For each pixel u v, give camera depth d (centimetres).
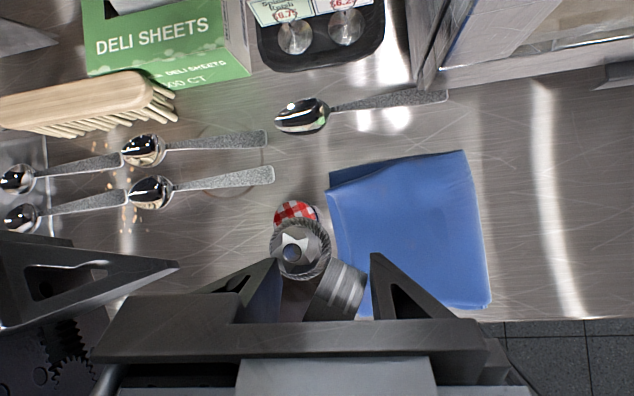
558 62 23.8
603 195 31.1
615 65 26.2
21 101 35.3
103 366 13.0
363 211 34.7
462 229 31.0
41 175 41.6
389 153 34.9
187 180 39.5
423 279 33.7
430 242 33.2
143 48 32.5
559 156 31.8
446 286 32.7
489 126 33.0
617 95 30.9
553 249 31.9
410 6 28.7
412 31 29.0
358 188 32.2
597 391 110.2
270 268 11.3
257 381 6.2
